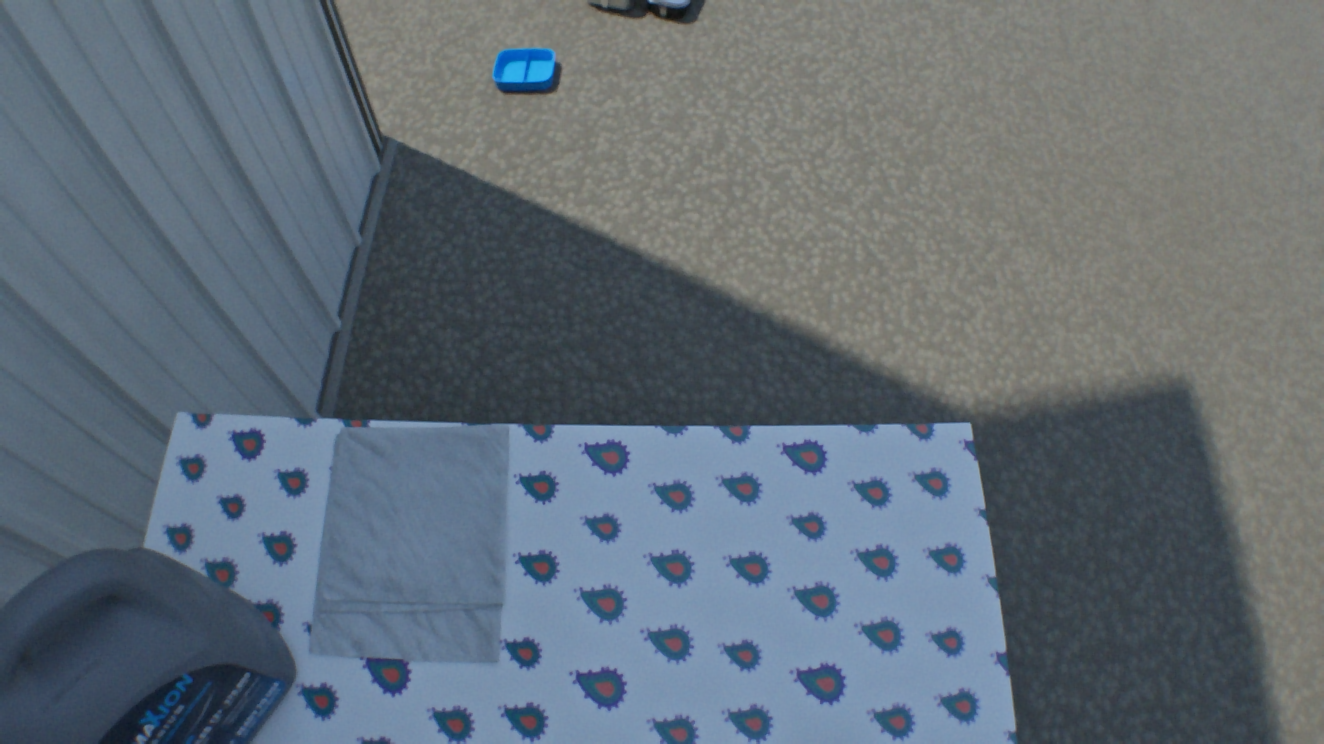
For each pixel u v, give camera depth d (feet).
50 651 1.141
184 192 3.265
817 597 2.001
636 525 2.105
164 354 3.133
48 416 2.314
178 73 3.105
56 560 2.288
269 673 1.670
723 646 1.938
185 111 3.218
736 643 1.941
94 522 2.565
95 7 2.449
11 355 2.115
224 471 2.152
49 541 2.223
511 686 1.877
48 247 2.299
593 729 1.827
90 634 1.201
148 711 1.269
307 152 4.666
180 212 3.239
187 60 3.112
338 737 1.785
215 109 3.416
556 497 2.143
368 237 5.643
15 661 1.027
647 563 2.051
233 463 2.166
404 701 1.845
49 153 2.274
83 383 2.533
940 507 2.125
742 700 1.866
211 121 3.417
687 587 2.018
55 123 2.295
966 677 1.877
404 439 2.191
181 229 3.256
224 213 3.668
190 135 3.282
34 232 2.216
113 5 2.565
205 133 3.422
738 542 2.081
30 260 2.208
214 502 2.100
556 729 1.825
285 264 4.441
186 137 3.235
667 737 1.819
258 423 2.237
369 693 1.850
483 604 1.974
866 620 1.966
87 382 2.559
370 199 5.836
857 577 2.027
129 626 1.260
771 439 2.236
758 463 2.198
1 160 2.022
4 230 2.062
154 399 3.028
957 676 1.880
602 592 2.009
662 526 2.104
